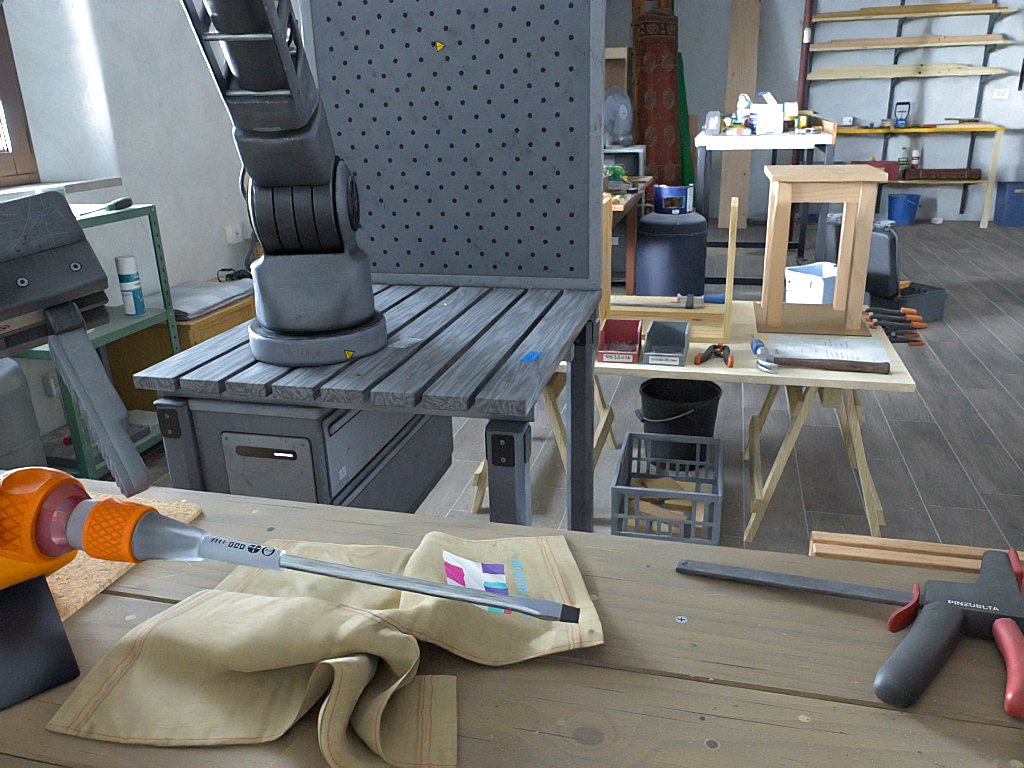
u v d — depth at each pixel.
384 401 1.031
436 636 0.572
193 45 3.469
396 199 1.567
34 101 2.902
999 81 7.081
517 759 0.501
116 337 2.599
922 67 7.101
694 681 0.563
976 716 0.524
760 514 2.225
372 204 1.582
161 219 3.341
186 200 3.486
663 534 2.282
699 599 0.654
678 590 0.666
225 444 1.157
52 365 2.847
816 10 7.234
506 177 1.498
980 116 7.204
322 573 0.321
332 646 0.541
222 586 0.686
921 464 2.696
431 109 1.492
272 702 0.551
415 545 0.745
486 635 0.596
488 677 0.573
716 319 2.444
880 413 3.127
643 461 2.778
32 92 2.891
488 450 1.043
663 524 2.316
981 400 3.226
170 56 3.330
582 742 0.513
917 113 7.321
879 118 7.412
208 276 3.672
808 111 4.842
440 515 2.458
